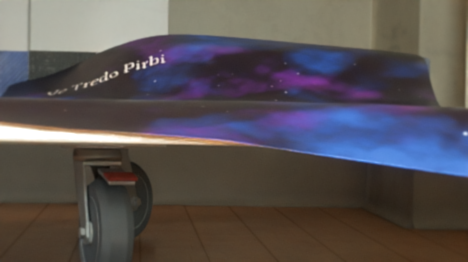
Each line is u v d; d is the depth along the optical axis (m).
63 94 0.622
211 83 0.596
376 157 0.367
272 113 0.387
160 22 1.187
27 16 1.154
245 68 0.601
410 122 0.388
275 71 0.597
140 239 1.638
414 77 0.600
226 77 0.598
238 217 1.994
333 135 0.377
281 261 1.435
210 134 0.368
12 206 2.116
